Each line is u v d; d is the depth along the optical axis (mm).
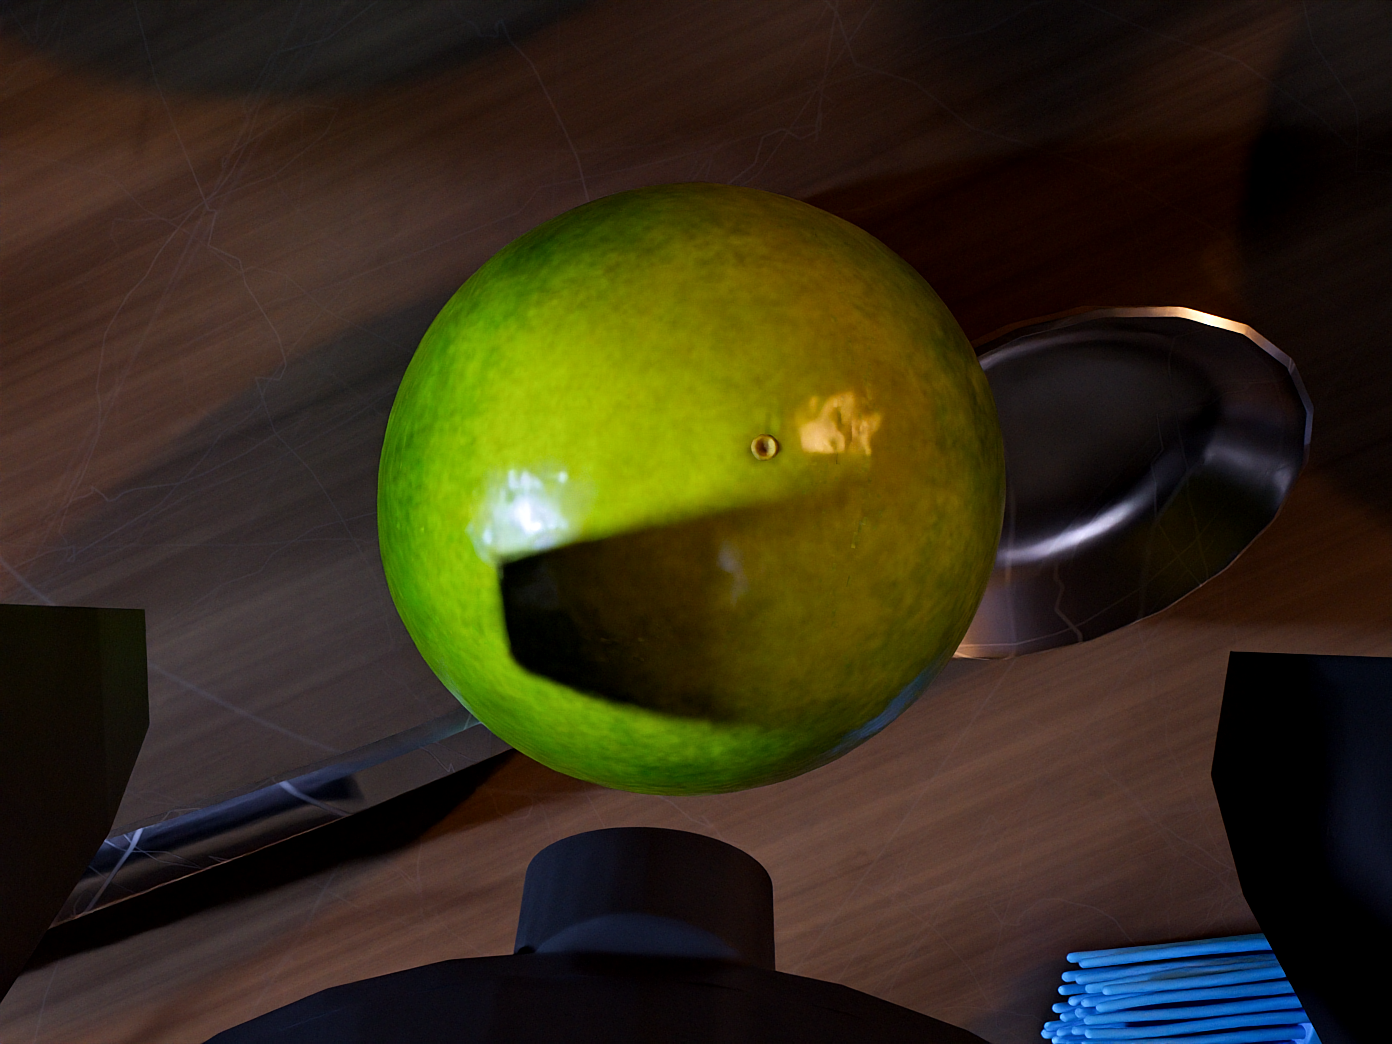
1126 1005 293
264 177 228
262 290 235
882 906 293
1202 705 282
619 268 203
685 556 197
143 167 226
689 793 220
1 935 166
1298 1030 301
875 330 201
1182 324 238
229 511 248
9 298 231
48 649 168
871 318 201
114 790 184
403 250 235
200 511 248
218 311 235
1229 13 233
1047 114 236
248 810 255
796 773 218
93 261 230
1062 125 237
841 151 235
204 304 235
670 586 199
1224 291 251
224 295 234
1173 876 297
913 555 201
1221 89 238
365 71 224
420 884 280
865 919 293
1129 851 293
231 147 226
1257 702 168
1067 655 275
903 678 209
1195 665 279
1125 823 291
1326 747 155
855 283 203
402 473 214
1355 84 239
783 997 84
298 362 240
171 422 241
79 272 231
